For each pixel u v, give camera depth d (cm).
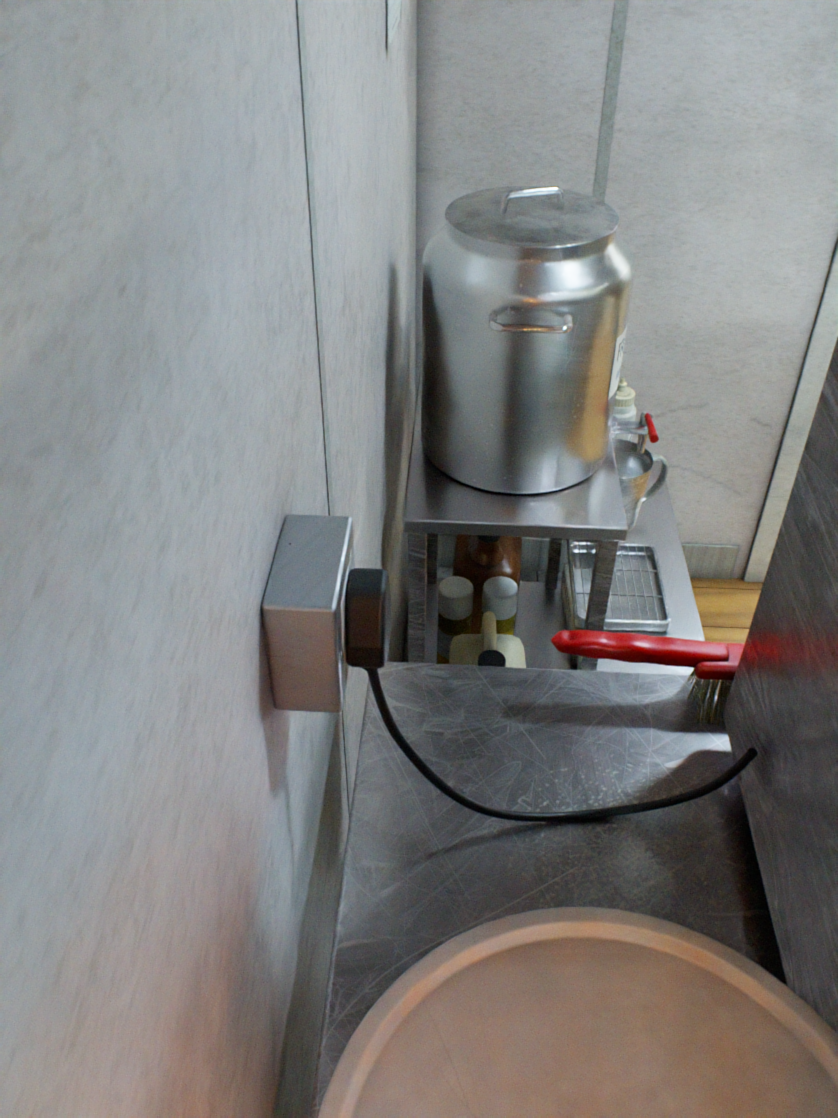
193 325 37.7
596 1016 43.1
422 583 136.7
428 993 44.0
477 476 132.4
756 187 175.2
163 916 36.9
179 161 34.9
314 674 55.7
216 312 41.0
